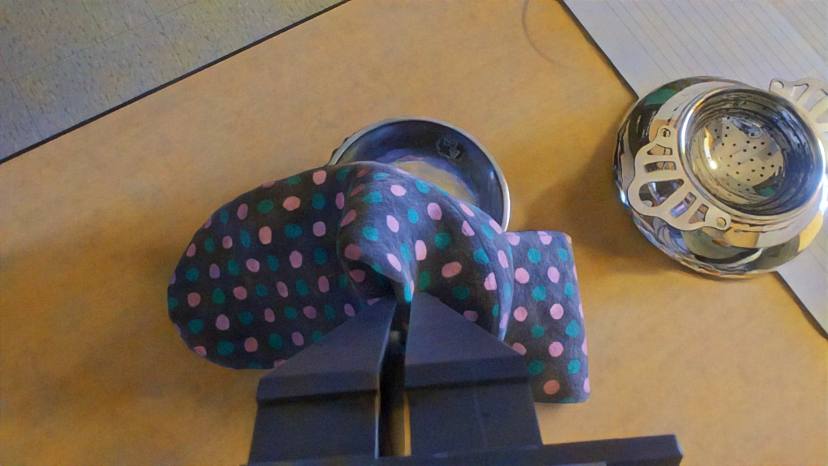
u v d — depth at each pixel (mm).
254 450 104
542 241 236
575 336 237
